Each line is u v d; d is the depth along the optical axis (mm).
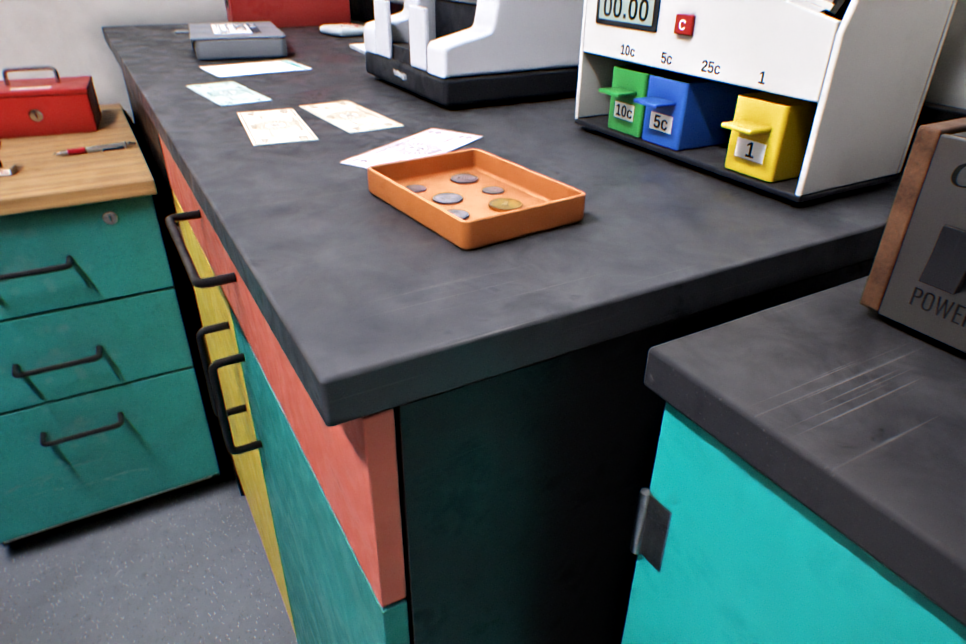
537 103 872
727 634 361
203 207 582
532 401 404
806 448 281
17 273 1060
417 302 389
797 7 490
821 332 365
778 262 463
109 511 1443
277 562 1058
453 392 369
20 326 1131
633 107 669
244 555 1352
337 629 630
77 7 1510
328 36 1439
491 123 773
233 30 1201
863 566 275
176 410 1341
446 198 529
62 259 1118
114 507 1390
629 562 552
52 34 1510
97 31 1548
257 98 870
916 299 352
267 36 1145
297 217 505
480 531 435
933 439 287
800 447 282
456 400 372
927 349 351
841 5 490
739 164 574
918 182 337
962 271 325
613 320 404
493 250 456
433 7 971
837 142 518
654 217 515
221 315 890
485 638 495
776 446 290
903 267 354
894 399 312
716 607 364
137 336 1237
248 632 1202
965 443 285
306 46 1302
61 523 1347
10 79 1508
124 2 1549
